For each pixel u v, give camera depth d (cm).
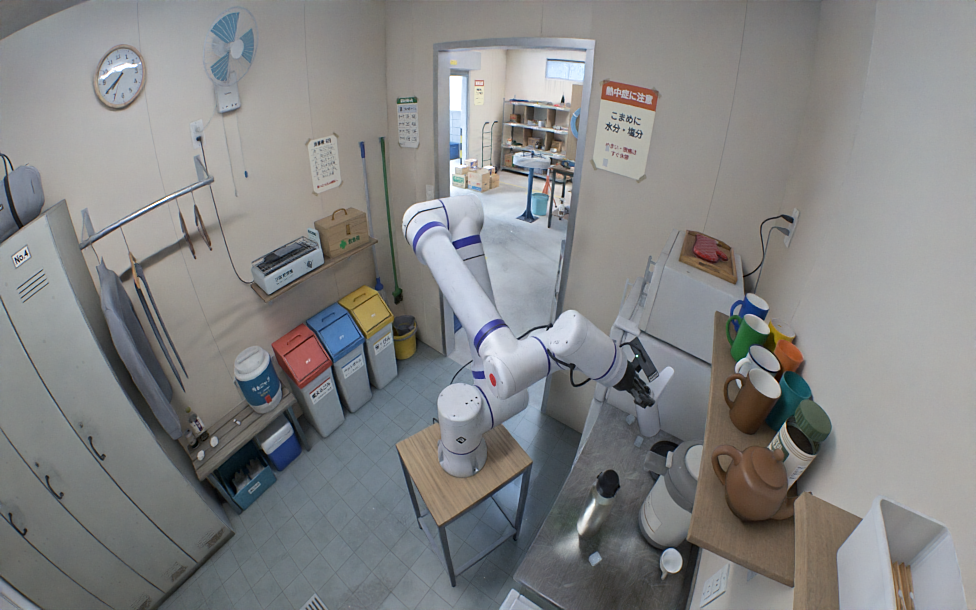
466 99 642.6
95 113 58.4
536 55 658.8
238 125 121.6
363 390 227.1
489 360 76.9
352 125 184.0
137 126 78.7
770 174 102.0
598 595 76.7
